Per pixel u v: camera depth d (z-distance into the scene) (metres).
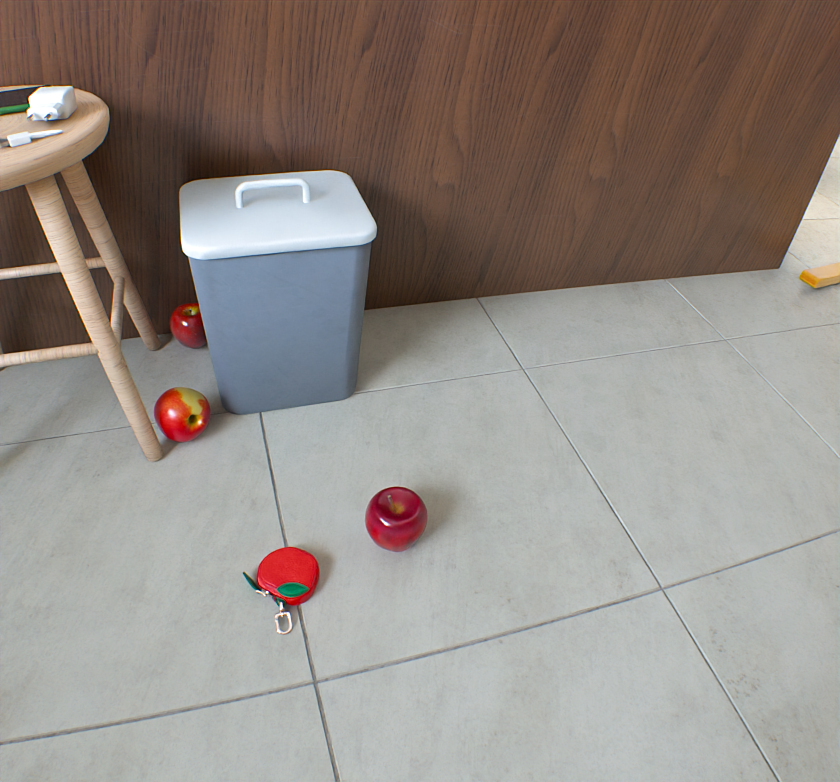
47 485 0.848
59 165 0.630
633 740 0.657
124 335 1.089
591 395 1.081
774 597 0.803
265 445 0.942
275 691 0.675
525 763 0.635
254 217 0.825
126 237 0.975
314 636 0.726
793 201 1.351
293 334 0.898
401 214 1.097
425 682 0.695
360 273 0.862
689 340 1.226
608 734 0.662
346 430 0.976
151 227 0.977
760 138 1.207
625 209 1.232
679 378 1.135
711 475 0.962
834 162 2.169
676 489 0.936
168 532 0.813
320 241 0.800
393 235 1.121
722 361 1.184
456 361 1.120
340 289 0.867
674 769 0.635
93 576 0.754
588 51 0.992
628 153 1.146
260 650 0.706
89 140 0.657
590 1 0.936
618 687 0.703
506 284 1.271
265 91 0.894
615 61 1.016
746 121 1.170
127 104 0.846
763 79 1.116
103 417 0.953
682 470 0.966
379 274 1.167
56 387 0.993
